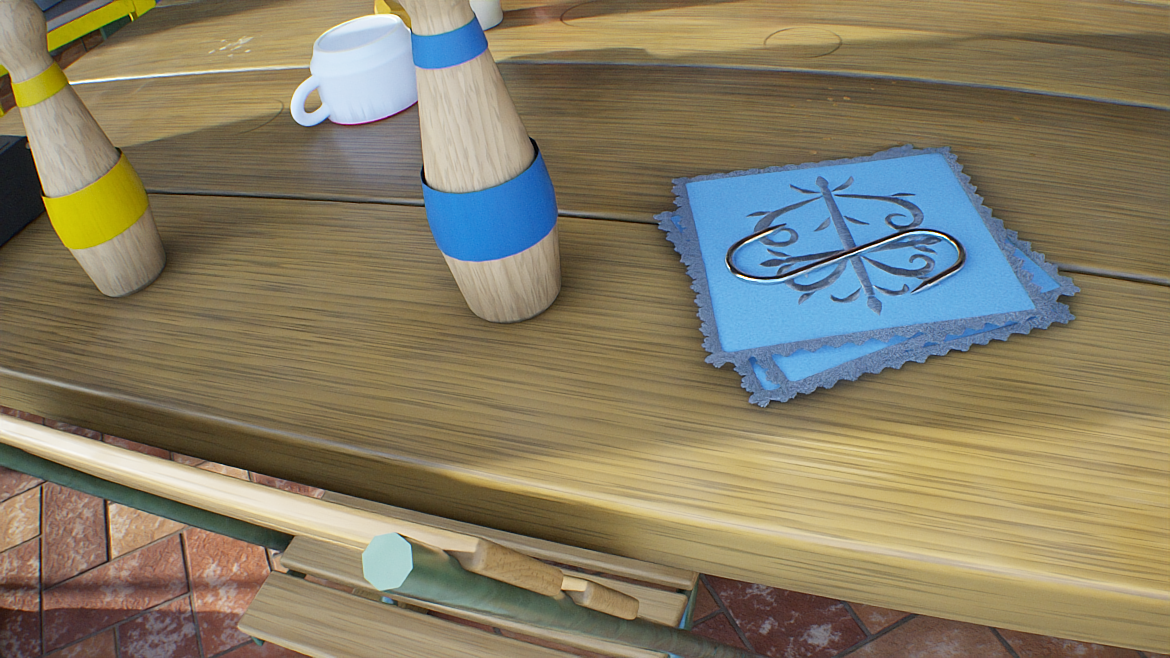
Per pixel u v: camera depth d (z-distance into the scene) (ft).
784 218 1.786
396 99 2.401
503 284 1.640
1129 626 1.217
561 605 1.345
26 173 2.317
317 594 2.544
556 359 1.643
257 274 1.974
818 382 1.485
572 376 1.607
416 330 1.753
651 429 1.497
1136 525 1.240
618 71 2.425
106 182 1.818
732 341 1.558
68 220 1.813
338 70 2.312
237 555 4.705
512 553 1.126
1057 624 1.265
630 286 1.761
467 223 1.541
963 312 1.538
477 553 1.053
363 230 2.033
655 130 2.170
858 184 1.841
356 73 2.311
